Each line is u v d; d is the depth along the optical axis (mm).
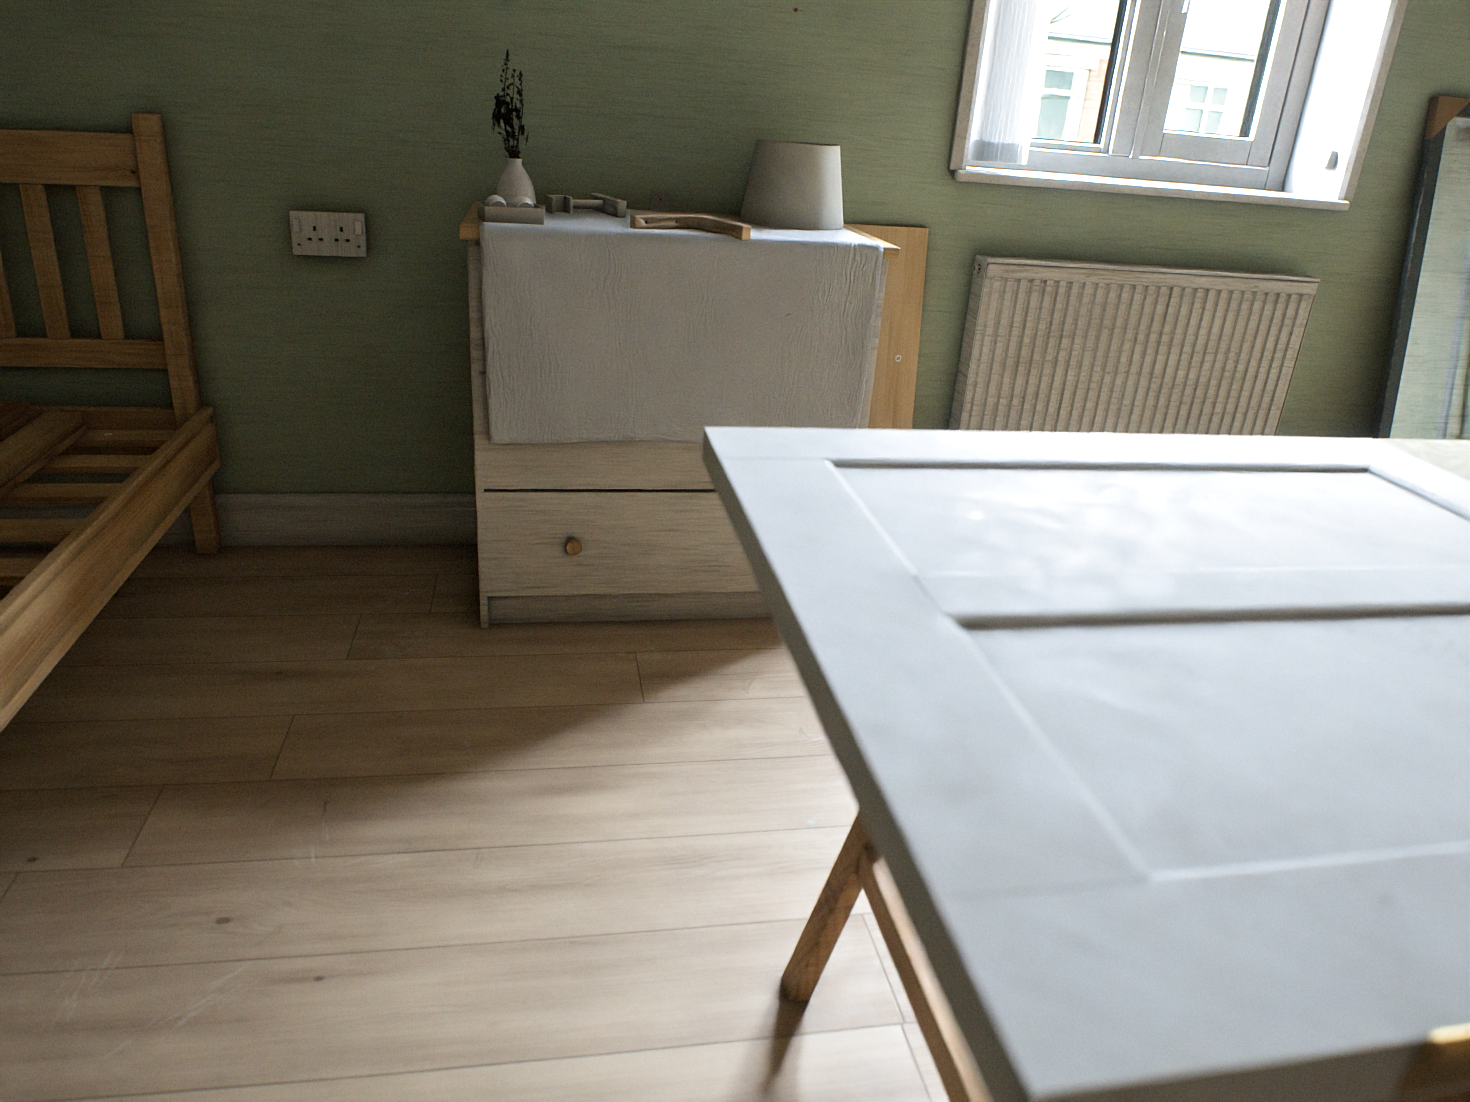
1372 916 433
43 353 2070
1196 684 623
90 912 1302
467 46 2026
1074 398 2497
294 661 1905
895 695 575
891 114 2228
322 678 1858
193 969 1233
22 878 1346
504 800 1578
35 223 1972
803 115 2196
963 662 616
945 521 847
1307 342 2652
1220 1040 367
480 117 2084
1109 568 780
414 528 2408
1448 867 466
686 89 2133
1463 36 2380
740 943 1342
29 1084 1071
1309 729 583
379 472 2355
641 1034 1198
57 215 2016
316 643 1971
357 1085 1107
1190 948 409
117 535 1695
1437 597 758
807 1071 1167
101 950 1247
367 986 1232
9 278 2046
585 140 2139
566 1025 1202
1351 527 906
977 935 409
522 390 1856
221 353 2184
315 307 2180
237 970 1237
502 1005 1222
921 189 2308
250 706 1759
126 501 1734
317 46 1978
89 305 2096
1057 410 2507
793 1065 1173
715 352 1890
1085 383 2490
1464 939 423
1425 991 394
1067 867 450
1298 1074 367
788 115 2191
